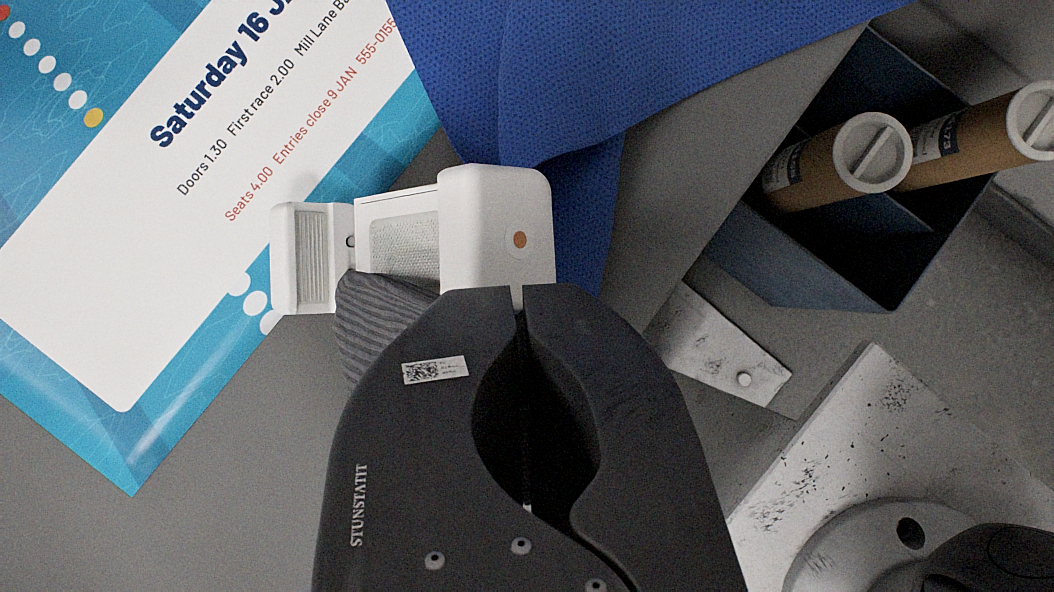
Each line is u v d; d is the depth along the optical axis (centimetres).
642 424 14.9
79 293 31.3
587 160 31.1
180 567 31.6
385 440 14.8
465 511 13.5
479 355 17.0
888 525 35.1
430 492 13.8
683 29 32.1
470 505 13.6
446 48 31.9
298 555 31.8
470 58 31.9
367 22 31.8
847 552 34.9
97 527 31.4
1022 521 36.8
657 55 31.8
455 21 31.9
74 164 31.3
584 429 16.3
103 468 31.4
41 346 31.3
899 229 95.8
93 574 31.4
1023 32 83.5
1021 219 114.5
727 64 32.5
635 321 32.4
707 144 32.6
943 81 99.8
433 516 13.4
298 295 29.5
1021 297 122.1
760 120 32.7
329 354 31.8
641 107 31.5
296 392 31.8
